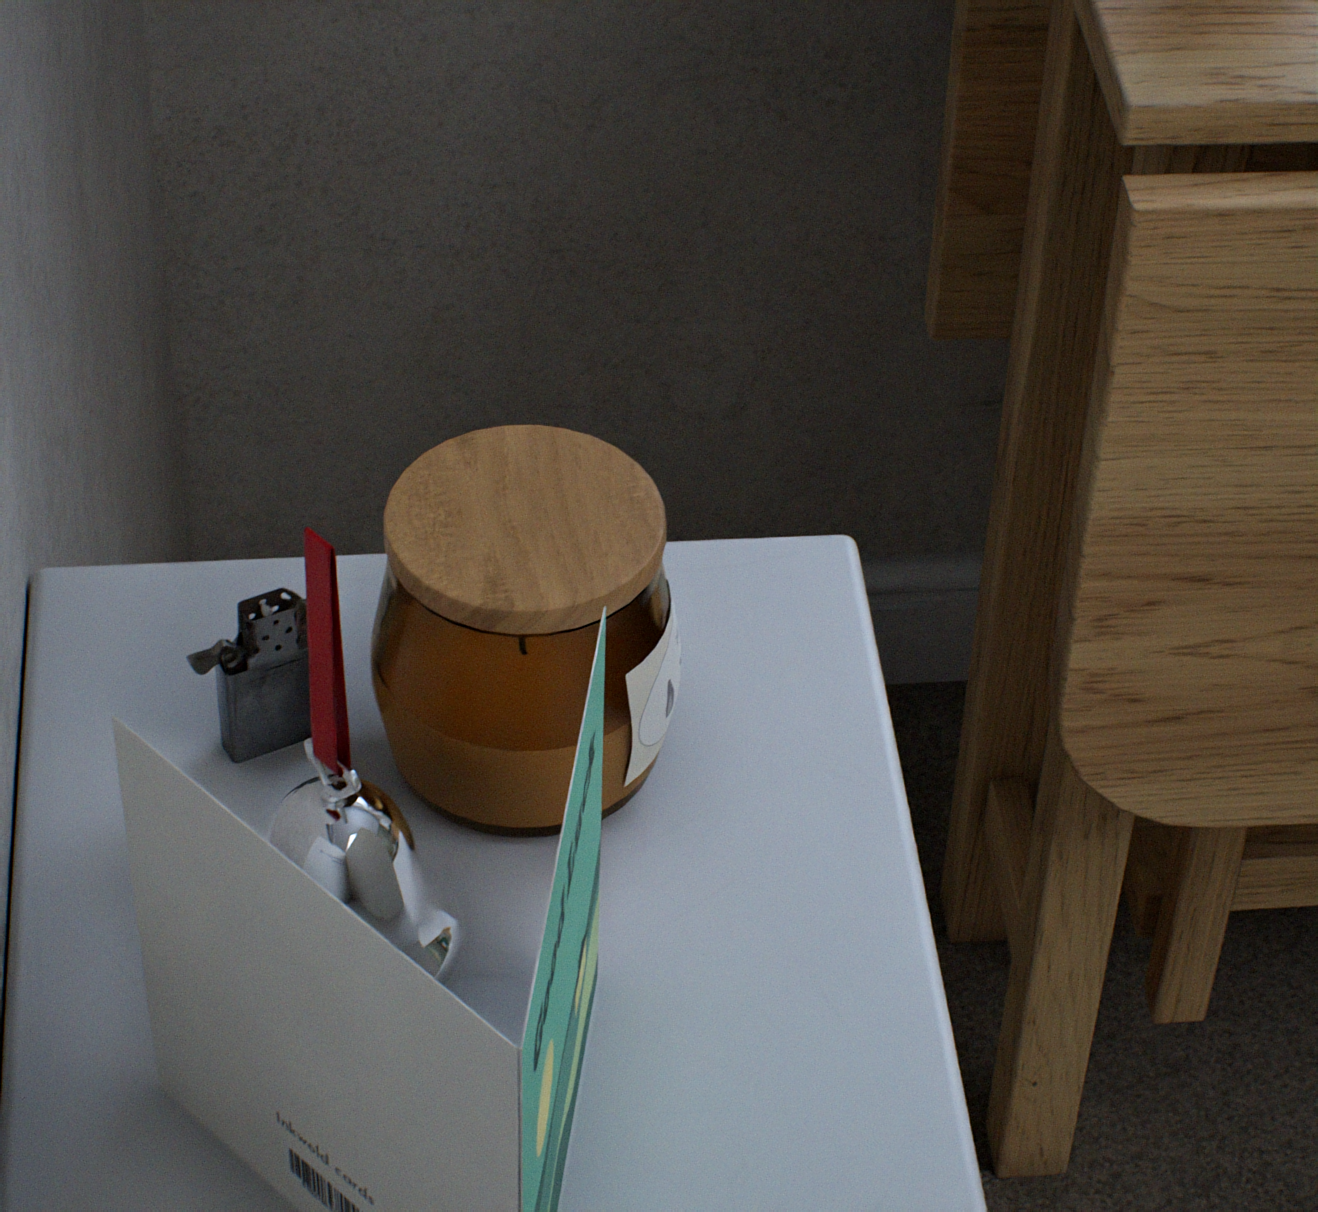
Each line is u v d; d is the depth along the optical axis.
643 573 0.901
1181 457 1.351
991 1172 1.808
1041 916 1.655
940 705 2.070
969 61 1.610
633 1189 0.863
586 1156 0.870
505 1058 0.724
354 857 0.878
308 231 1.820
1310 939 1.936
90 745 0.974
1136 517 1.372
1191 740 1.468
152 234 1.728
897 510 2.002
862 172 1.826
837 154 1.816
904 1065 0.895
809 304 1.887
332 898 0.748
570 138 1.793
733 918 0.932
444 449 0.932
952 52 1.623
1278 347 1.315
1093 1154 1.819
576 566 0.899
